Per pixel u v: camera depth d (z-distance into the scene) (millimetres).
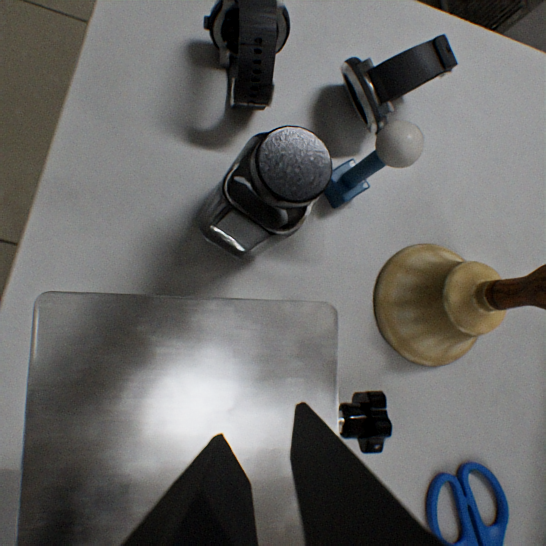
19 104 1058
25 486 167
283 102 378
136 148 346
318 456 64
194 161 355
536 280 272
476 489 375
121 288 332
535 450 392
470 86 423
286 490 188
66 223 329
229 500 75
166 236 343
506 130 426
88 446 174
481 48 431
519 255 412
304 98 383
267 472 187
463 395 383
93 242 331
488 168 416
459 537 367
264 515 185
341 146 386
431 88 413
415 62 333
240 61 309
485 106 424
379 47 406
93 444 174
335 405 197
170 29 364
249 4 310
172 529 62
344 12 402
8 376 308
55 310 177
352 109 392
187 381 185
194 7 371
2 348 309
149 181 346
